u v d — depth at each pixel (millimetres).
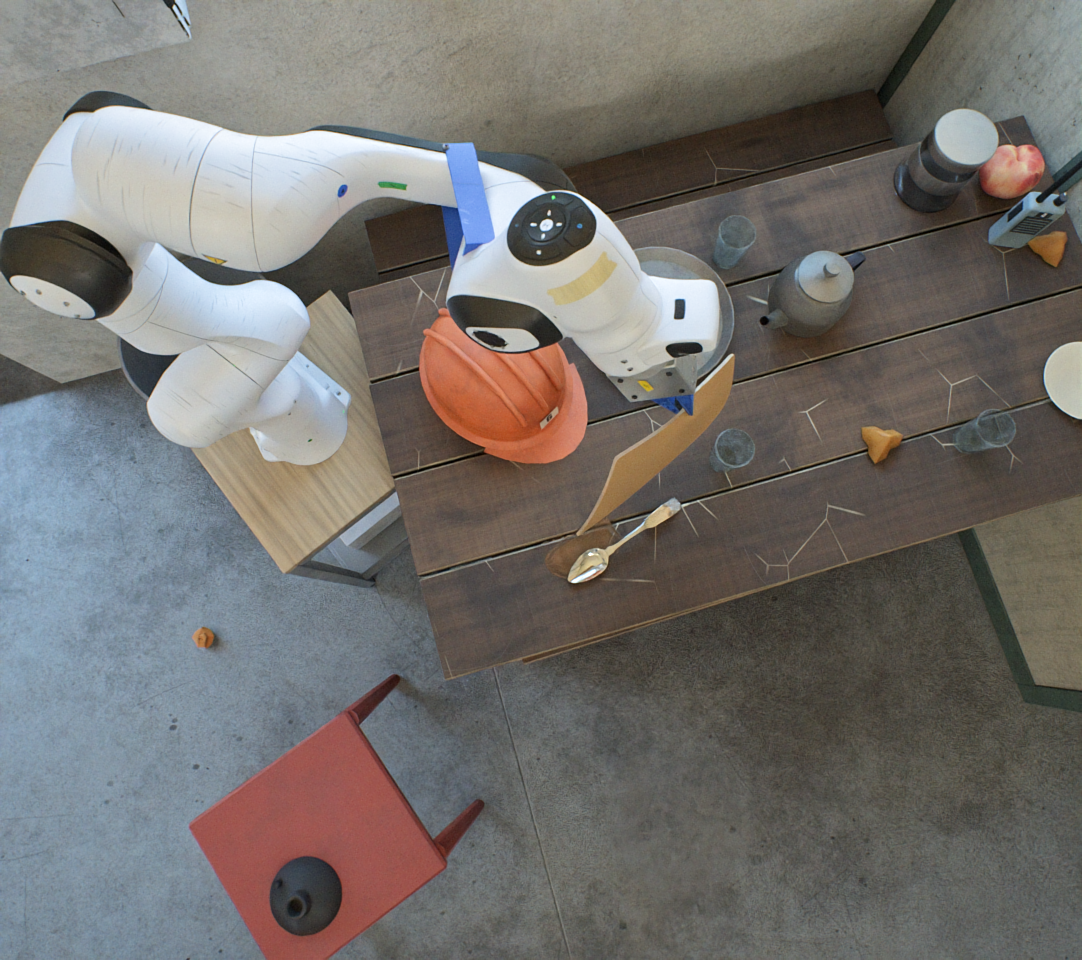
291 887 1342
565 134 1591
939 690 1867
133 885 1795
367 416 1340
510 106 1457
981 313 1273
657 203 1637
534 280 582
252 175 597
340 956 1764
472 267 635
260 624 1907
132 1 863
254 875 1380
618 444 1229
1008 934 1764
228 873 1381
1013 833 1805
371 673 1883
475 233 640
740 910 1777
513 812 1821
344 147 637
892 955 1757
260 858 1386
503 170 663
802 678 1875
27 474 1983
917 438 1229
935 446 1226
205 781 1838
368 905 1370
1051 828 1807
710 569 1191
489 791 1830
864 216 1302
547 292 590
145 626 1908
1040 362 1251
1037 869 1790
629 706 1865
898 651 1885
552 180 662
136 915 1783
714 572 1190
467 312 645
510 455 1224
